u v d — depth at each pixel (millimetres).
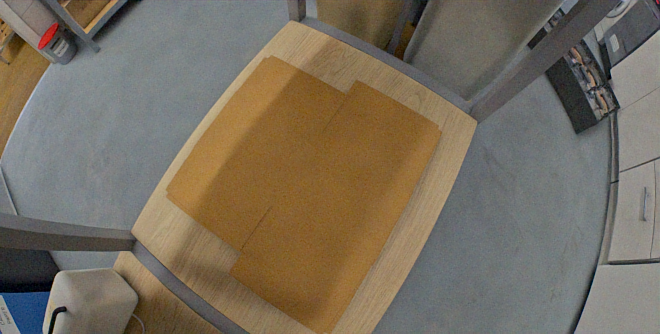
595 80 788
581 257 729
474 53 550
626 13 624
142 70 914
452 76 672
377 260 540
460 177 810
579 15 212
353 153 578
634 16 539
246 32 947
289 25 687
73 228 350
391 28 694
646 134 536
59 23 839
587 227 759
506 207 785
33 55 1023
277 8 980
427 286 729
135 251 535
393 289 525
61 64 963
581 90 754
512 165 822
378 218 546
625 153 690
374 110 604
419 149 582
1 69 1053
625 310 395
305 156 576
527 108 884
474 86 649
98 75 921
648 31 429
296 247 531
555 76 885
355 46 668
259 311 512
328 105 606
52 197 779
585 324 573
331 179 565
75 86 913
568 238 752
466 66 603
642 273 385
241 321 506
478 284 725
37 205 767
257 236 535
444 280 732
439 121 617
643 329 255
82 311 306
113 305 393
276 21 960
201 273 529
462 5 455
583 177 814
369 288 526
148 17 999
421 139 588
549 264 731
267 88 617
